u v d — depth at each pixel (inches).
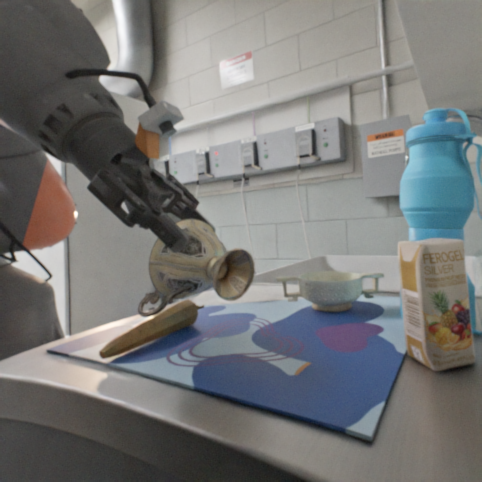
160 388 9.89
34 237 28.28
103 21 102.30
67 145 13.94
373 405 8.13
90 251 71.98
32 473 11.47
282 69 69.90
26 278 28.51
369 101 60.44
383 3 59.24
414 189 13.61
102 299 73.64
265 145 67.00
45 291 29.04
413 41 19.28
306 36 67.02
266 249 71.96
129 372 11.16
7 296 26.74
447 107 31.32
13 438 12.21
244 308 18.30
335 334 13.33
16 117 13.34
